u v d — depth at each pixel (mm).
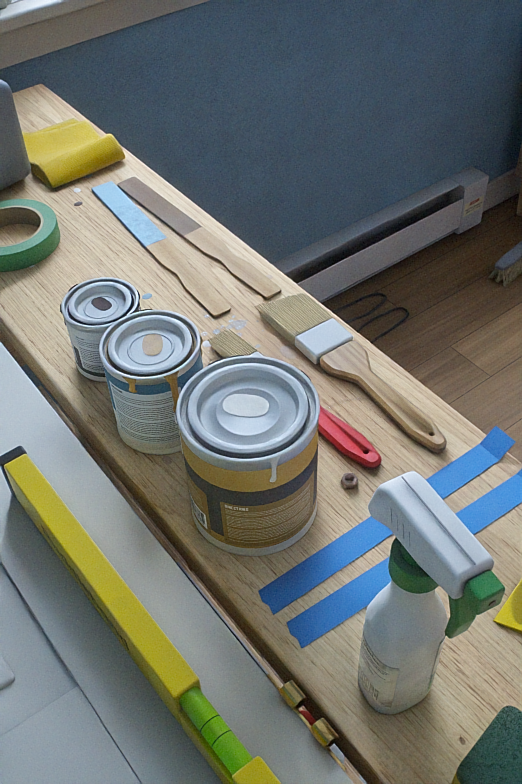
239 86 1584
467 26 1881
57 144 1125
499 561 670
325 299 2072
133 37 1387
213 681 611
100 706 600
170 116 1527
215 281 924
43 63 1316
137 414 720
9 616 659
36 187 1066
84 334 778
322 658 618
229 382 654
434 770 559
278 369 652
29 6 1216
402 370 821
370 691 573
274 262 1946
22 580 674
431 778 556
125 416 731
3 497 732
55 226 967
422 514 443
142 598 660
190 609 652
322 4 1591
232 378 656
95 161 1074
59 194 1053
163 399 706
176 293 912
